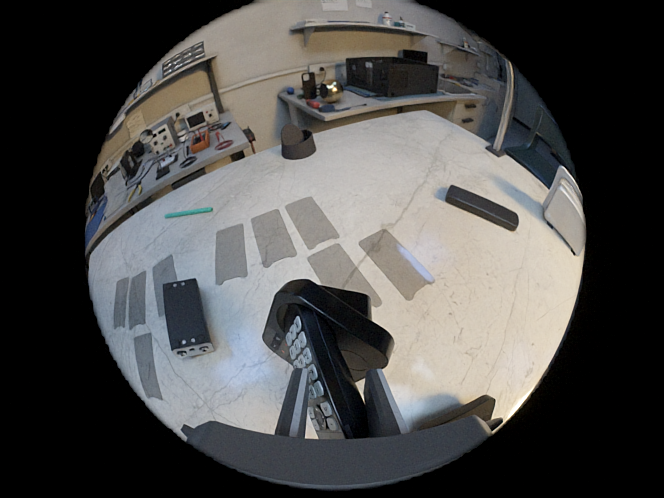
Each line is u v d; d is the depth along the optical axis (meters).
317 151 0.604
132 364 0.238
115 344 0.253
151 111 0.894
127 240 0.444
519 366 0.218
